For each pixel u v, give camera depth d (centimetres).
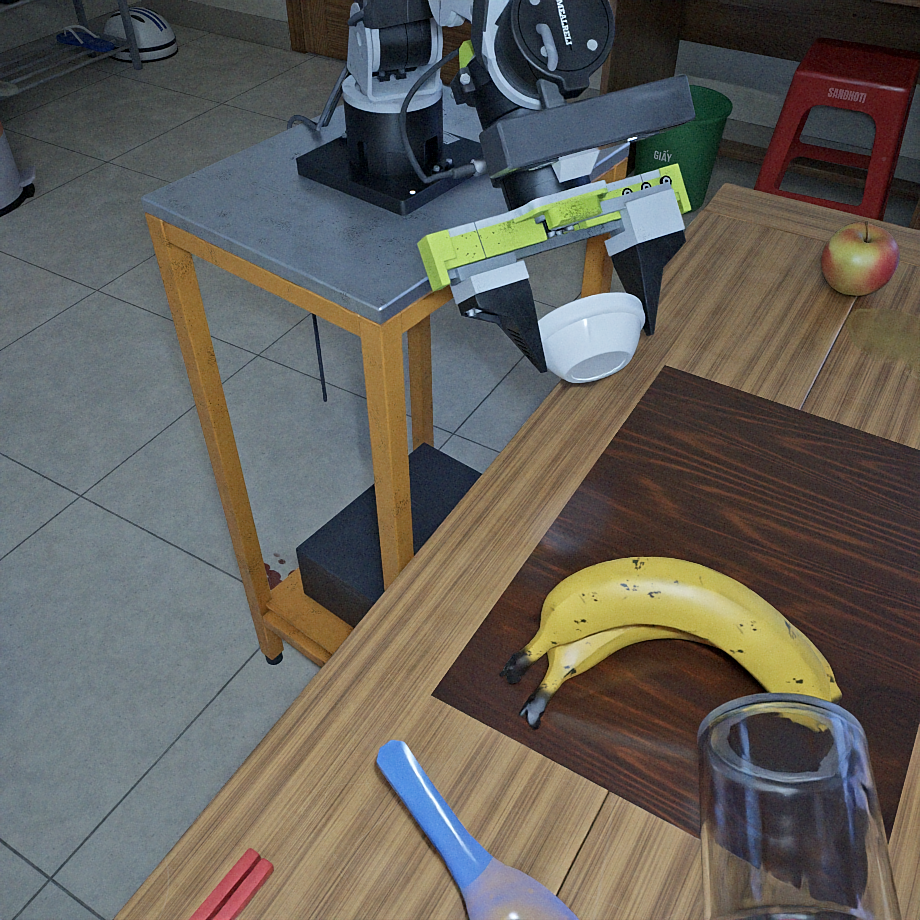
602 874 42.4
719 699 49.0
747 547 56.9
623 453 63.3
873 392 68.2
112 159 265.8
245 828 44.0
